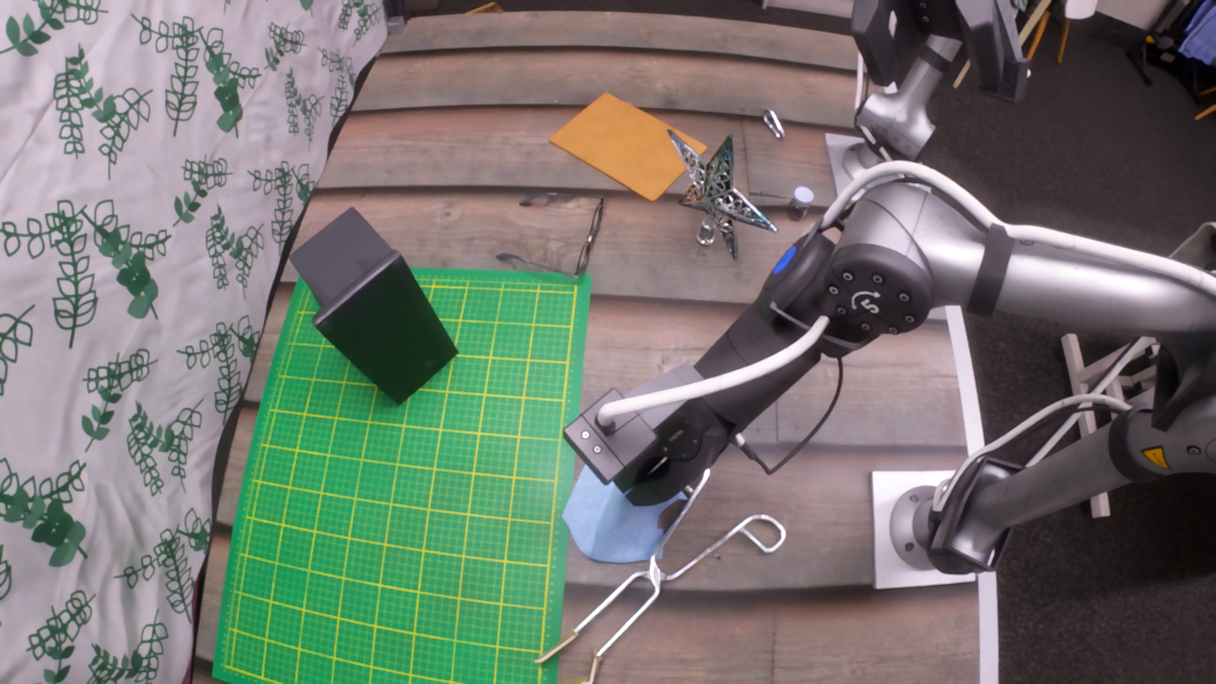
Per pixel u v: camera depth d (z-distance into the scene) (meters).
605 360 0.690
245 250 0.667
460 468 0.631
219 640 0.529
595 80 0.903
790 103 0.885
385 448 0.639
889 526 0.591
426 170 0.821
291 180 0.751
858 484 0.624
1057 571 1.203
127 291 0.453
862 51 0.353
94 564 0.400
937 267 0.257
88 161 0.381
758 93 0.894
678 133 0.843
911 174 0.269
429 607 0.563
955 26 0.340
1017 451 1.352
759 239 0.765
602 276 0.739
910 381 0.677
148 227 0.475
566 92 0.890
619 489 0.479
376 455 0.635
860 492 0.620
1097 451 0.287
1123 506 1.264
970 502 0.468
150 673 0.449
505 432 0.649
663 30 0.968
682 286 0.733
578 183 0.805
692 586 0.579
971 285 0.250
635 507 0.528
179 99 0.496
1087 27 2.228
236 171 0.627
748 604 0.570
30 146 0.311
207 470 0.611
